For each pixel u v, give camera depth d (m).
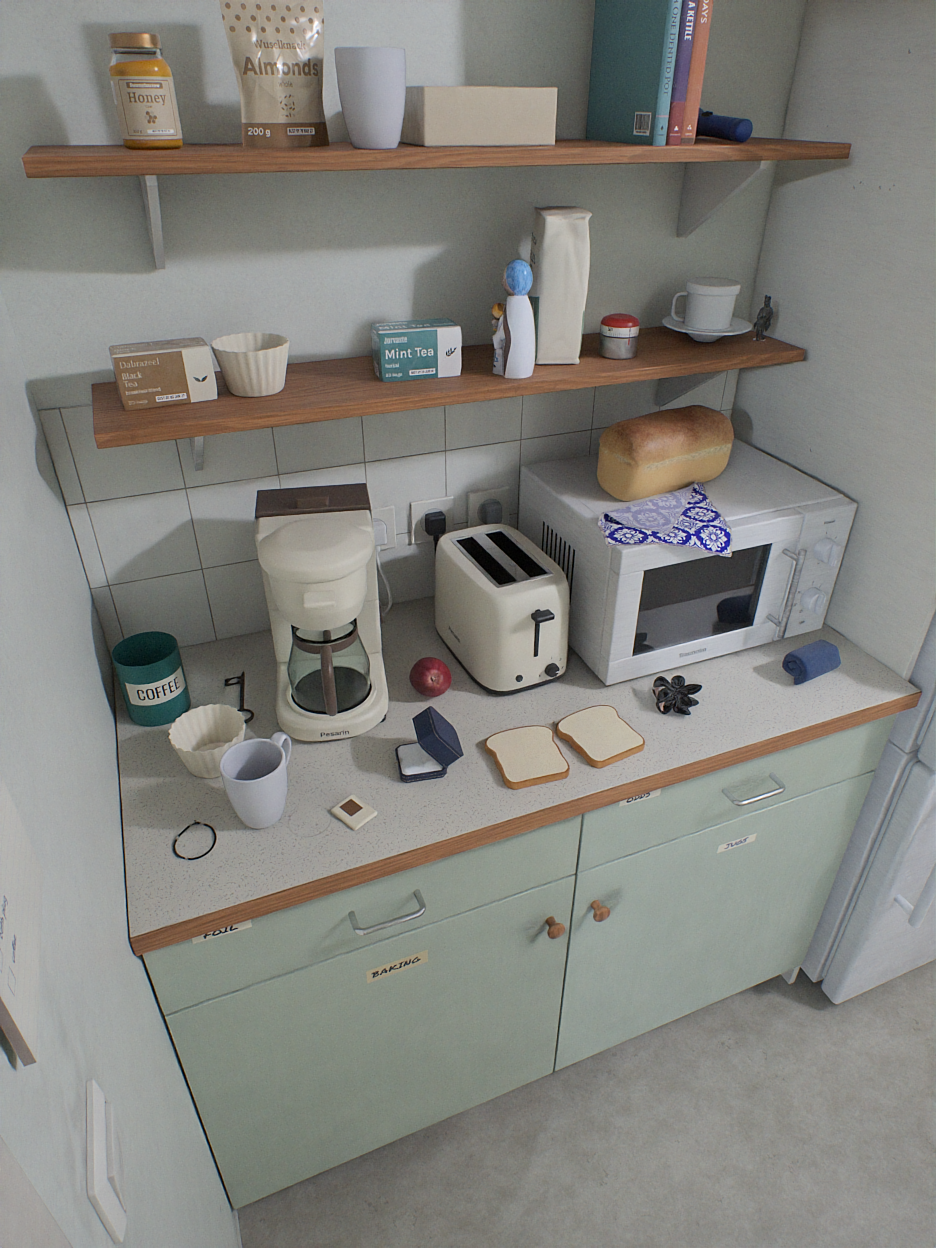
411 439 1.410
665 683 1.310
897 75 1.174
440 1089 1.462
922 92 1.145
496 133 1.053
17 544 0.807
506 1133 1.603
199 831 1.086
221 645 1.453
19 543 0.818
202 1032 1.123
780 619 1.423
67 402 1.177
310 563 1.075
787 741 1.269
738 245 1.470
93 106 1.017
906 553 1.329
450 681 1.313
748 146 1.136
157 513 1.304
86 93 1.008
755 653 1.442
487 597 1.249
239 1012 1.132
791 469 1.460
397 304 1.288
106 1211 0.570
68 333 1.133
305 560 1.078
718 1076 1.699
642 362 1.285
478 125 1.040
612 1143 1.589
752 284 1.524
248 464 1.321
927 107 1.143
